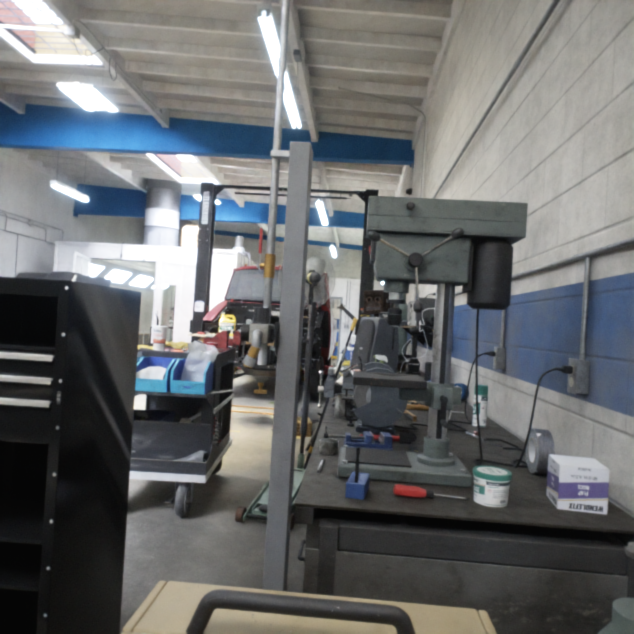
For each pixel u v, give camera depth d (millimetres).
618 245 1599
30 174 13128
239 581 2668
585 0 2019
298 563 2906
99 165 12825
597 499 1444
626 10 1687
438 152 5814
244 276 10578
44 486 2010
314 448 1990
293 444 1321
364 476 1515
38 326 2109
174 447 3600
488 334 3175
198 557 2905
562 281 2079
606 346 1685
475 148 3873
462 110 4498
